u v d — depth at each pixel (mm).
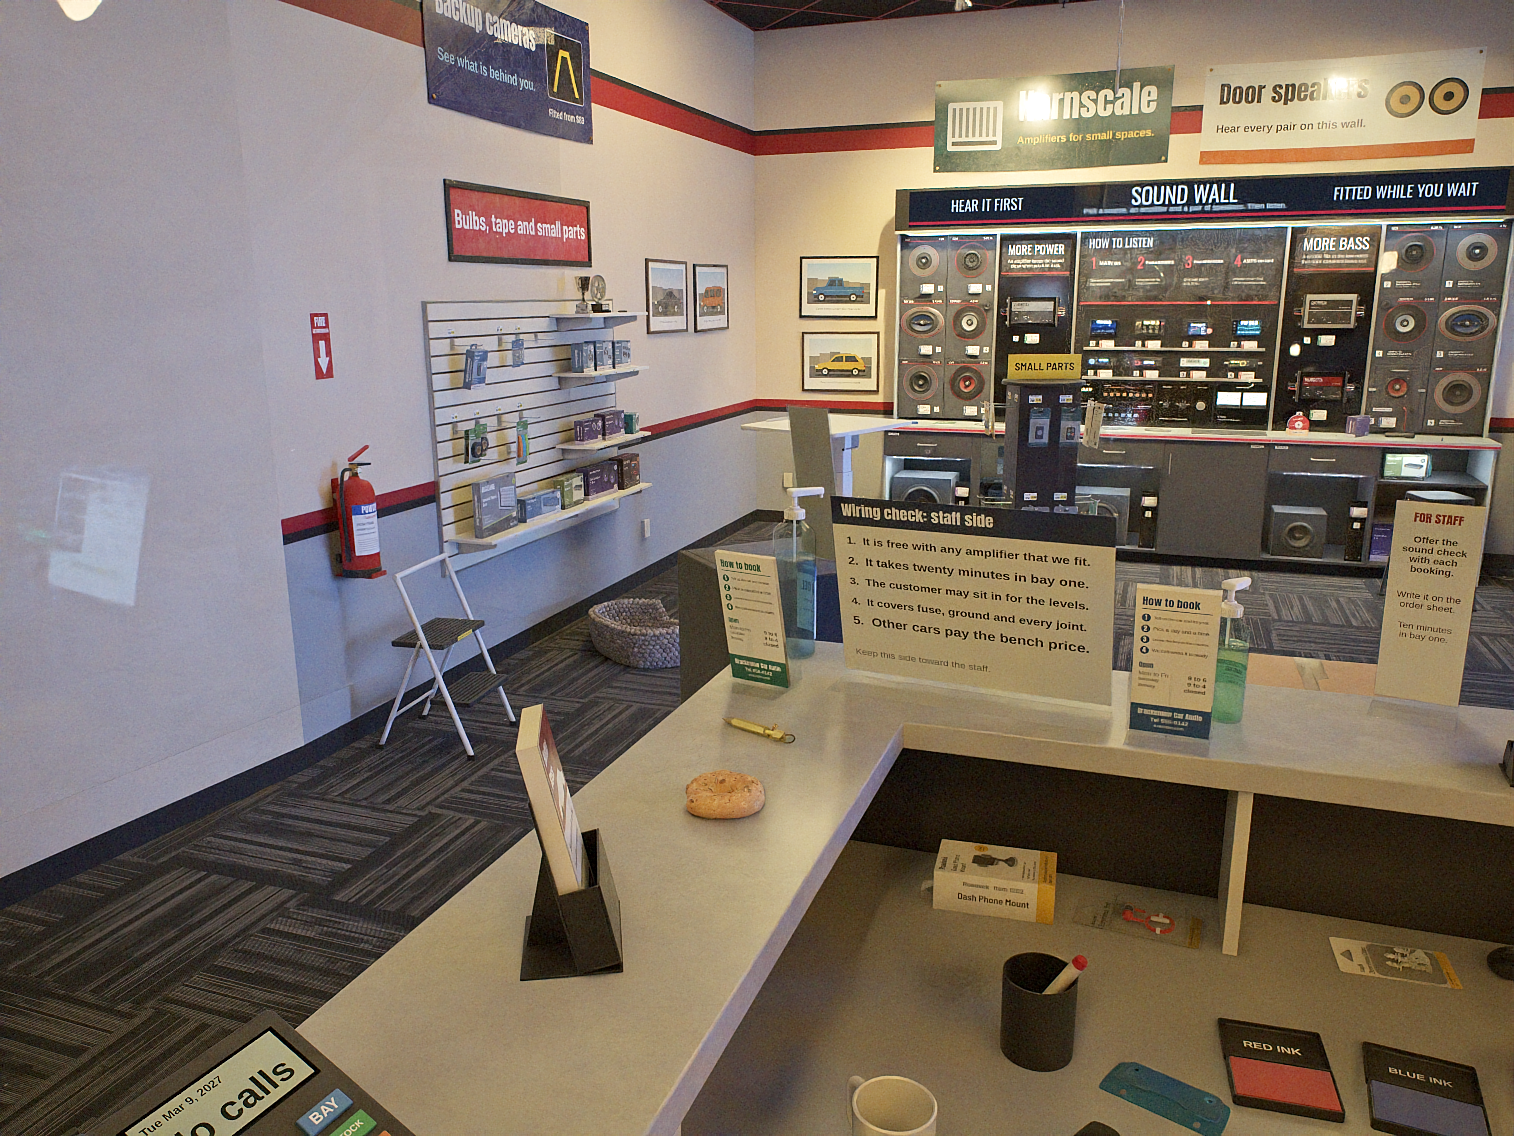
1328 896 1590
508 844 3819
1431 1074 1260
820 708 1610
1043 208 7587
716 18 7728
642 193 6858
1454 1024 1349
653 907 1089
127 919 3373
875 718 1571
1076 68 7713
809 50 8291
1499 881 1515
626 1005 939
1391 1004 1388
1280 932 1545
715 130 7853
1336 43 7173
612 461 6340
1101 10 7584
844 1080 1260
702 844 1213
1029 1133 1179
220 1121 674
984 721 1557
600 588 6713
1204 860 1642
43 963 3152
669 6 7023
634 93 6664
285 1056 726
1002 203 7669
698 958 1005
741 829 1247
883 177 8309
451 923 1064
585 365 5937
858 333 8607
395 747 4649
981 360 8064
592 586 6615
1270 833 1607
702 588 2135
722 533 8537
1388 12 7044
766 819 1270
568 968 987
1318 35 7196
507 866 1169
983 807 1744
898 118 8182
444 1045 890
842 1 7578
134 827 3800
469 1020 921
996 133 7971
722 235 8114
